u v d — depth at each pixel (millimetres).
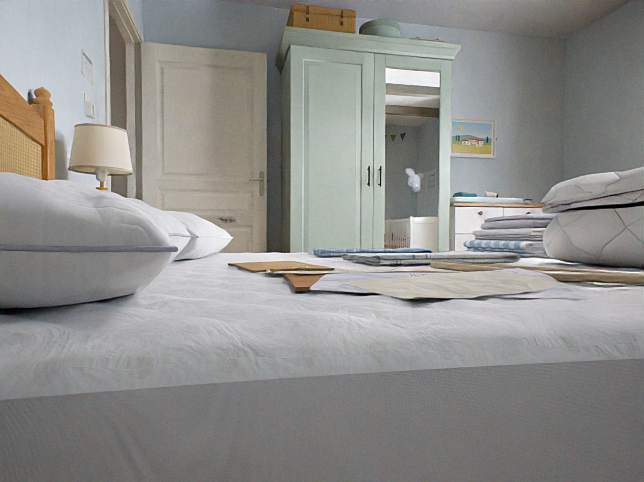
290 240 3131
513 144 4166
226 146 3438
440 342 313
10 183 341
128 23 3051
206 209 3417
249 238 3482
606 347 334
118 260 325
